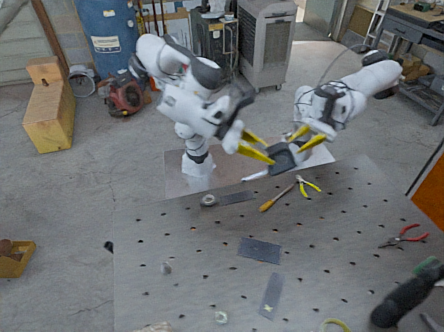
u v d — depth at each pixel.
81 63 3.945
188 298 0.917
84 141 2.971
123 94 3.065
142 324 0.864
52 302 1.791
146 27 3.799
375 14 3.992
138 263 1.008
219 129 0.790
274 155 0.824
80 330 1.671
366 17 4.283
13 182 2.558
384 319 0.812
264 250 1.028
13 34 3.558
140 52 0.994
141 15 3.654
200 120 0.782
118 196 2.414
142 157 2.770
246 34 3.365
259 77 3.389
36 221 2.242
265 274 0.970
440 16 2.961
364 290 0.925
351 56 4.400
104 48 3.143
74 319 1.715
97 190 2.468
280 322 0.860
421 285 0.633
